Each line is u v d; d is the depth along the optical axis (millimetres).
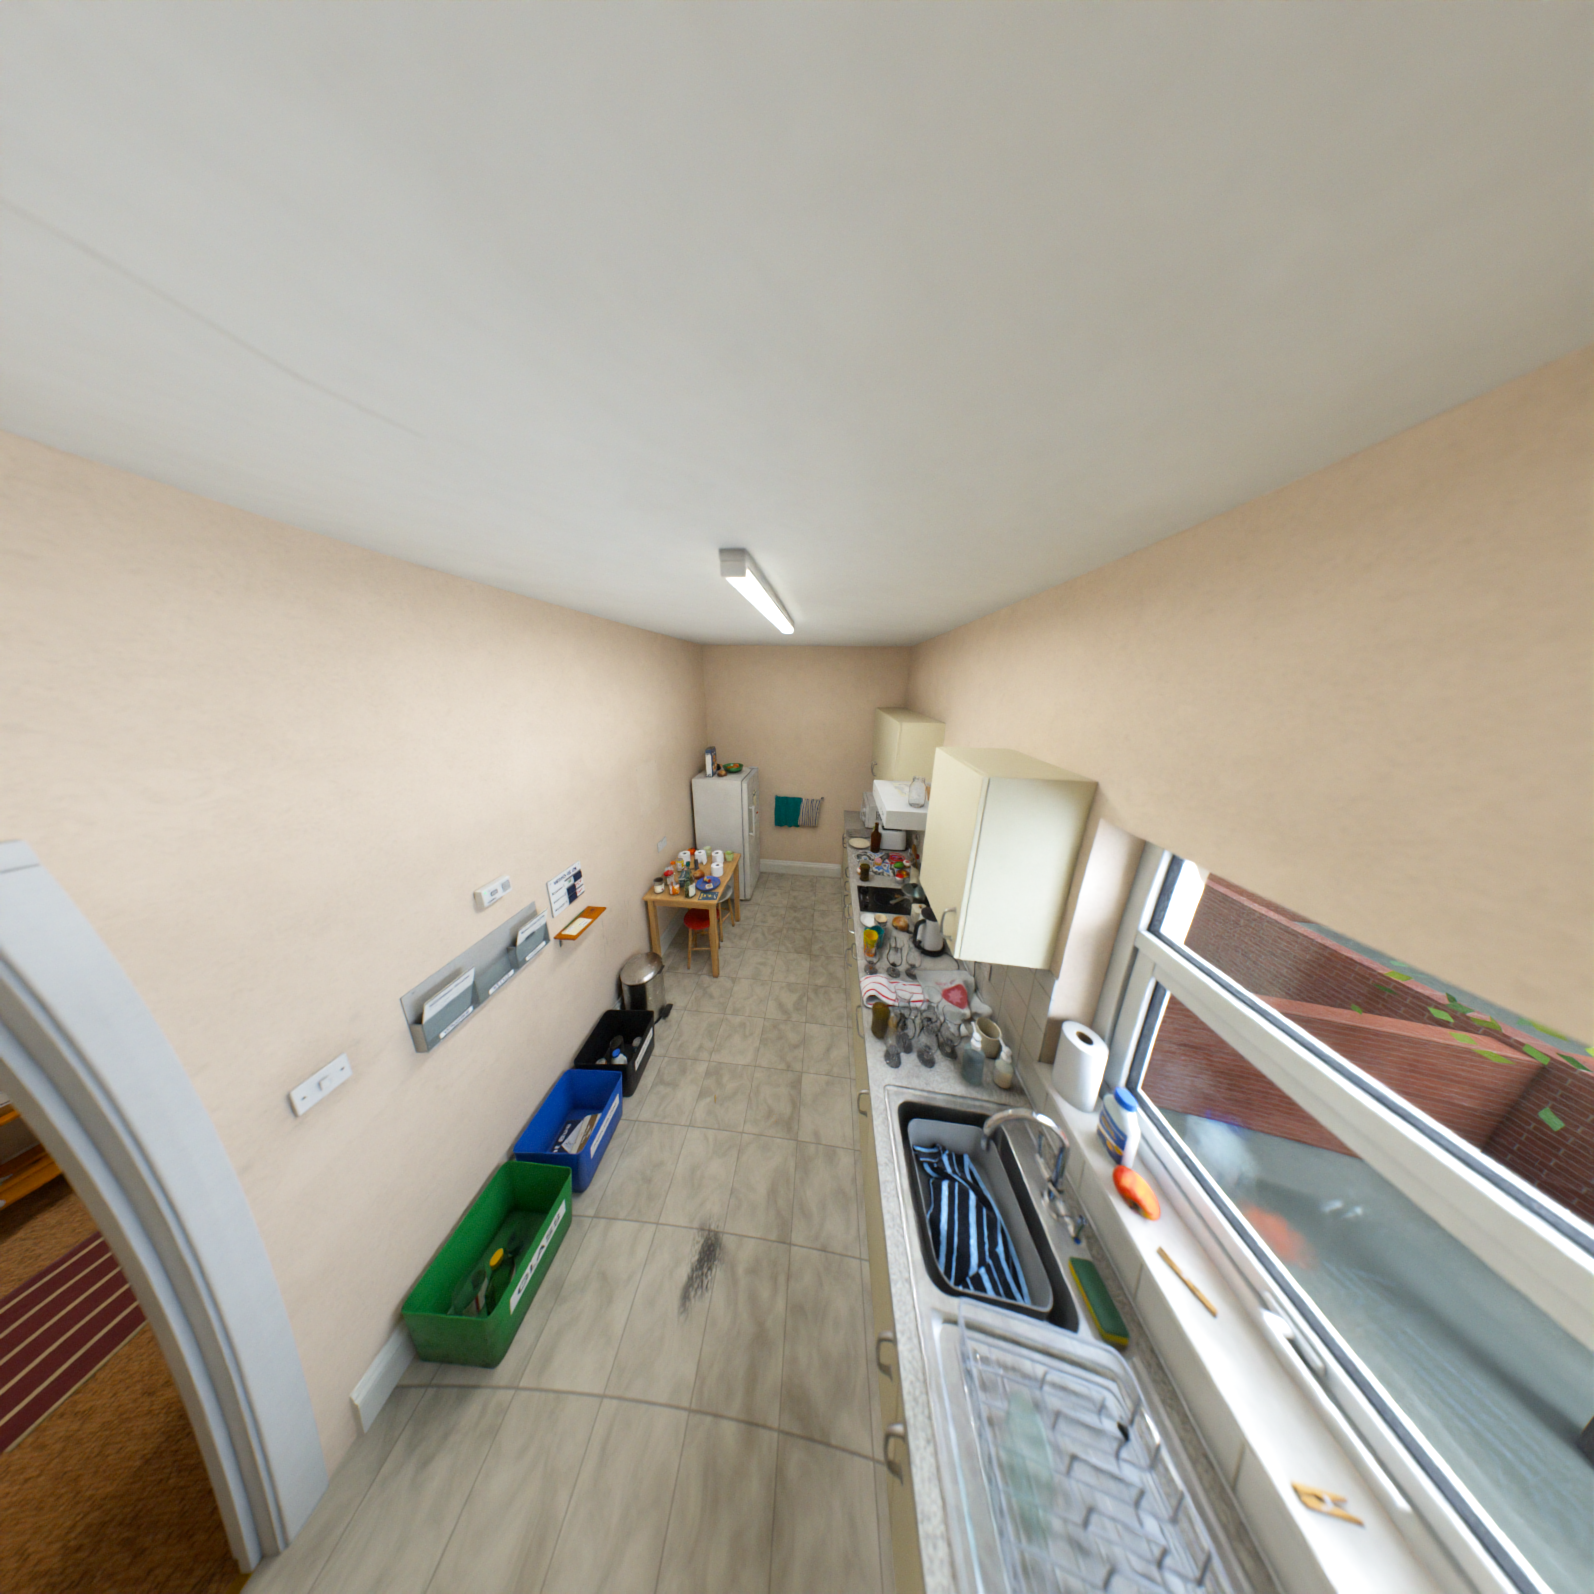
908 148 263
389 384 475
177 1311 1005
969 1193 1159
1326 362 449
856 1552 1185
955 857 1248
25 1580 1315
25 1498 1403
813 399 440
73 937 781
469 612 1361
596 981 2194
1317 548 639
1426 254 366
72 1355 1586
